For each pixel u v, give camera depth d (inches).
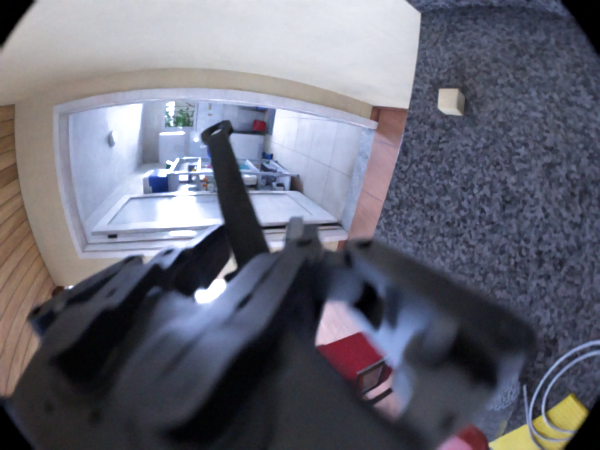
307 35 16.30
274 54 23.80
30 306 19.21
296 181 106.46
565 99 2.02
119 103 28.94
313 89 43.22
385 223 12.66
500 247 6.13
